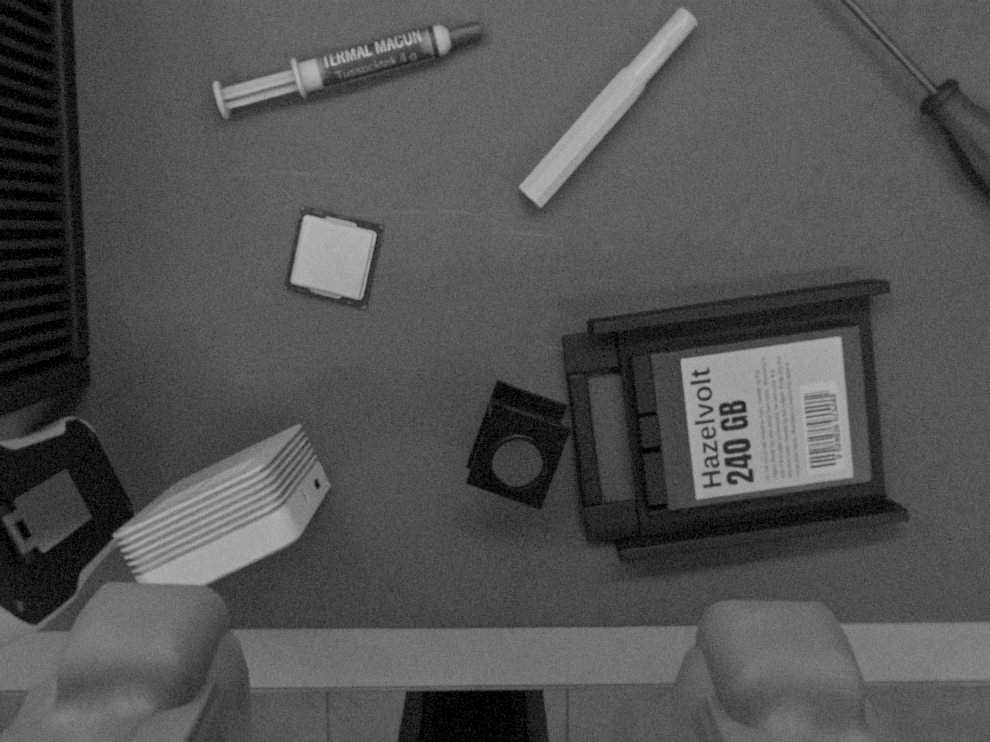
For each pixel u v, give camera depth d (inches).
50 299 16.41
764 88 17.03
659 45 16.49
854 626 18.38
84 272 17.50
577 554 18.20
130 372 17.86
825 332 17.08
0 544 13.80
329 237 17.30
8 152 16.30
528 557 18.22
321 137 17.25
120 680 3.95
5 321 14.94
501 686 18.68
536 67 17.04
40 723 3.95
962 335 17.55
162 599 4.19
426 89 17.11
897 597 18.21
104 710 3.93
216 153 17.32
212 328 17.73
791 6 16.84
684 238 17.39
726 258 17.43
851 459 17.37
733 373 17.14
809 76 16.99
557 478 18.01
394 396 17.85
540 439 16.28
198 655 4.08
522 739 29.46
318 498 16.65
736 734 3.89
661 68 17.01
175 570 14.80
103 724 3.87
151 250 17.56
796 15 16.86
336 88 17.14
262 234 17.49
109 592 4.25
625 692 53.89
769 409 17.23
